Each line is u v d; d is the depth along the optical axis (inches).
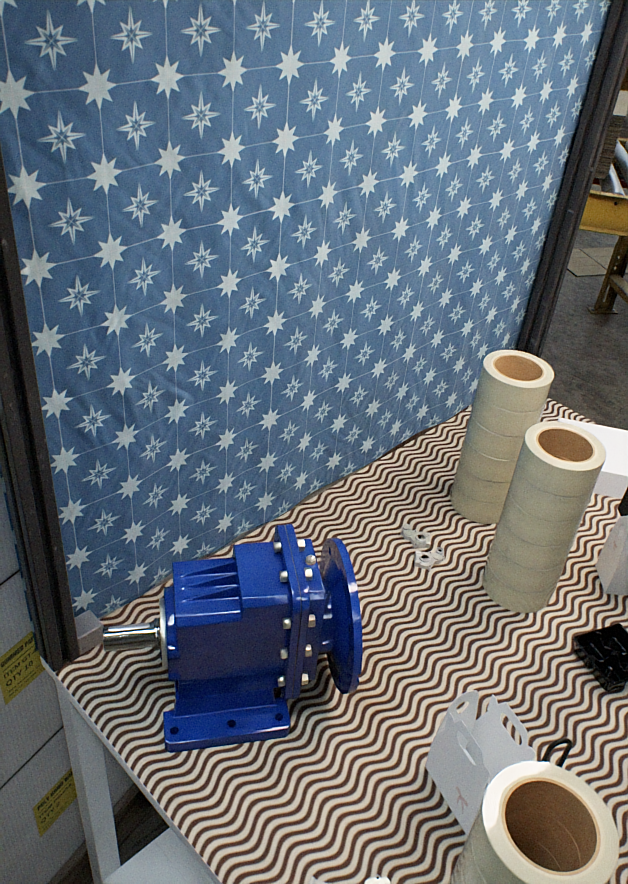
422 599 47.76
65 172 29.89
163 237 34.82
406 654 44.33
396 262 48.10
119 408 37.57
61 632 40.60
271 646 37.50
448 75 43.06
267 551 37.96
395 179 44.24
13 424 31.73
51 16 26.77
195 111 32.81
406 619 46.38
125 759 37.76
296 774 37.96
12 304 29.08
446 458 59.40
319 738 39.62
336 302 46.13
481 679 43.44
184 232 35.55
